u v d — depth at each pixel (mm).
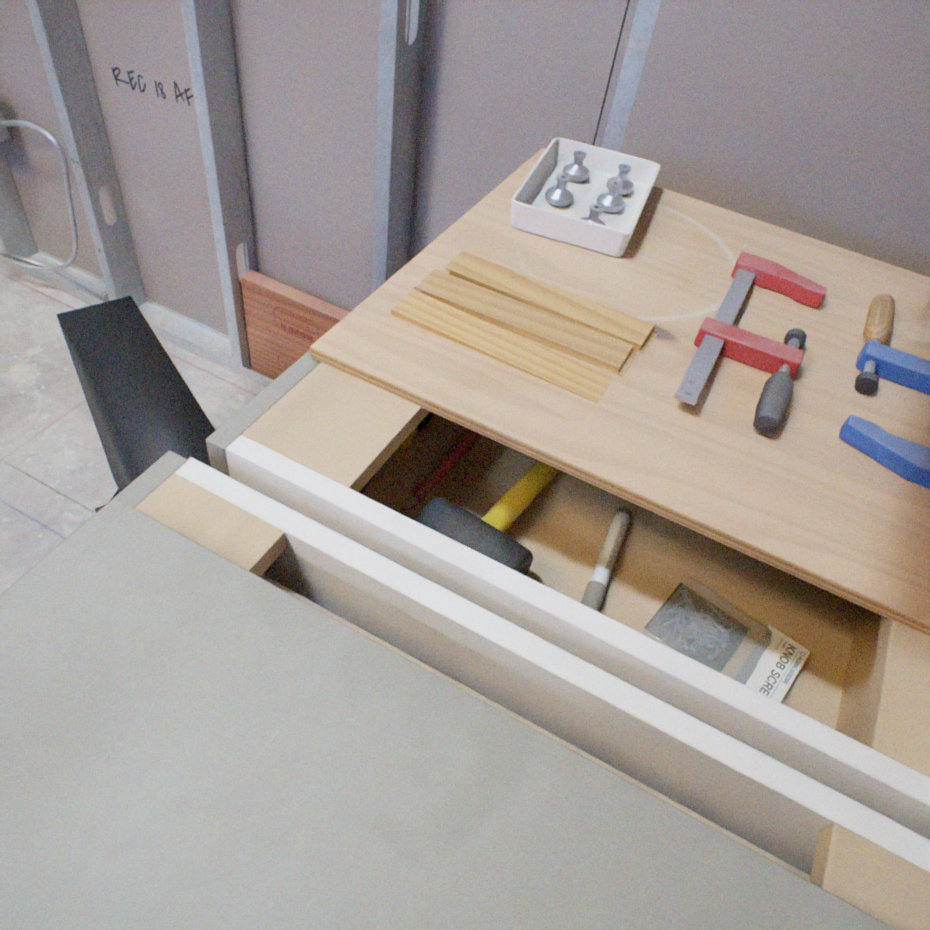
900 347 730
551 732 523
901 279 817
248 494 541
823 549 547
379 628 548
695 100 1001
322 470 563
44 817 372
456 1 1173
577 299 714
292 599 467
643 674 493
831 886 405
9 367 1854
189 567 474
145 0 1449
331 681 434
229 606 459
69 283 2099
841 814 431
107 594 456
